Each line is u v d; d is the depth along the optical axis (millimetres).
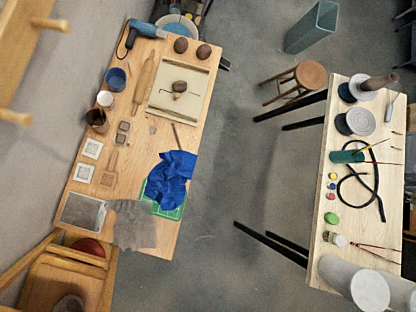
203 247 1543
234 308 1478
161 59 910
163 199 792
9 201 438
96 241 1043
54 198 723
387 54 1965
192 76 904
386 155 962
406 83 1917
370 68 1924
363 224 895
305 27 1673
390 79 832
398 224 905
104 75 893
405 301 726
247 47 1887
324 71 1429
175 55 938
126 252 1505
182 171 839
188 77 902
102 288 674
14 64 309
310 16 1649
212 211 1596
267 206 1628
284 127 1731
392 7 2074
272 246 1142
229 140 1711
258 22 1945
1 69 287
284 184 1669
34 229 625
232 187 1640
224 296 1489
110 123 861
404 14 1954
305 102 1221
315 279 842
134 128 863
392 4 2082
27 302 654
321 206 899
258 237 1271
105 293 540
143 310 1442
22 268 550
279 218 1616
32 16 317
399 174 949
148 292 1464
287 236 1594
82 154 830
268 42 1911
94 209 771
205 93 912
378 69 1927
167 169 792
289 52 1888
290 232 1601
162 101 874
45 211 673
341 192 916
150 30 893
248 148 1708
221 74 1820
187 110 873
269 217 1613
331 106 993
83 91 689
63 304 635
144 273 1486
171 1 1747
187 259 1520
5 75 298
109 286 575
